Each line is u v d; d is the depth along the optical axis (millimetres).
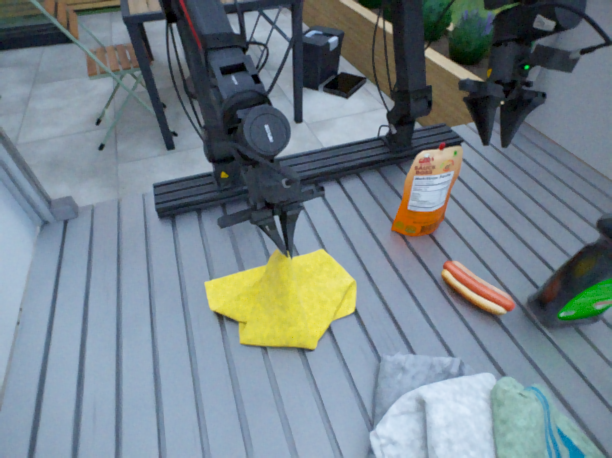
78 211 806
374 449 451
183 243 737
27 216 744
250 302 600
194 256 714
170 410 519
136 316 624
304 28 3635
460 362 527
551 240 738
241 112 471
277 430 500
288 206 540
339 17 3013
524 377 545
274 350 579
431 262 697
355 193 837
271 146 452
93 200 1897
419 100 802
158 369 572
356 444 487
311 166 859
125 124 2414
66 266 700
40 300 648
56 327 611
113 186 1974
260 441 491
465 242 739
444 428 423
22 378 553
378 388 515
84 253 722
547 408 461
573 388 534
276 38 3456
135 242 741
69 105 2602
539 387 493
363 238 741
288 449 484
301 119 2378
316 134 2304
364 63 2832
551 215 787
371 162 879
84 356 588
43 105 2606
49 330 615
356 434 495
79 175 2044
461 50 2088
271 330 570
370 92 2684
